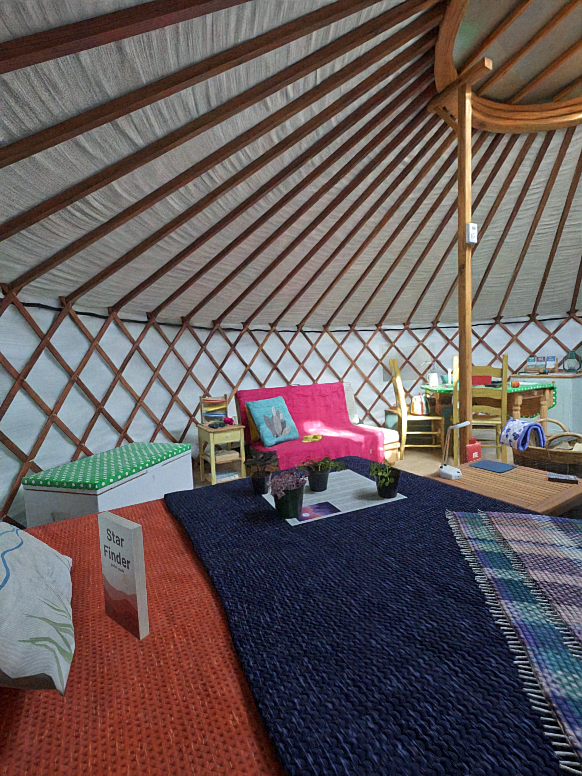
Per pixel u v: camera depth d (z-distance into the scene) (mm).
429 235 3554
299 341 4742
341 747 398
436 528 898
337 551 808
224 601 648
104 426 2783
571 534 823
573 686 456
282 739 408
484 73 1968
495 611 593
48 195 1576
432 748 397
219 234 2578
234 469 3605
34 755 416
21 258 1861
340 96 1929
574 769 369
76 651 564
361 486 1217
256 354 4317
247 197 2364
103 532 624
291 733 414
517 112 2507
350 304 4506
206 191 2111
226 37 1284
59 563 665
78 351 2568
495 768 376
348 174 2607
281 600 650
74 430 2517
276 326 4554
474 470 1888
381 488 1102
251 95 1580
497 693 457
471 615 594
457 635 553
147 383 3219
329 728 419
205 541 873
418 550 799
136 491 2056
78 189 1592
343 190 2733
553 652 507
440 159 2769
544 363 4501
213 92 1501
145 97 1310
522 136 2685
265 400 3156
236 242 2729
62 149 1383
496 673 485
